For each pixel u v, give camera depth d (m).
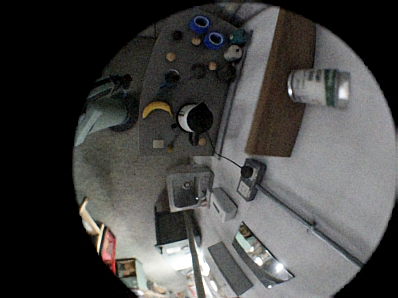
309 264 0.235
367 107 0.122
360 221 0.143
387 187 0.093
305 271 0.238
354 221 0.157
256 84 0.427
